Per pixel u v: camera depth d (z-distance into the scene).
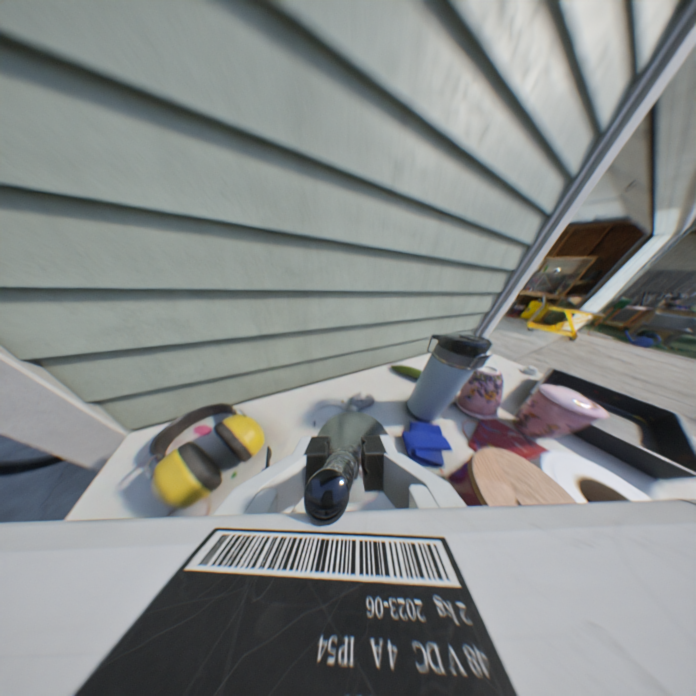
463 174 0.371
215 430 0.248
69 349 0.236
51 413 0.260
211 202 0.221
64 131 0.157
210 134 0.196
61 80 0.147
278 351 0.404
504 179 0.427
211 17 0.160
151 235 0.217
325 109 0.224
